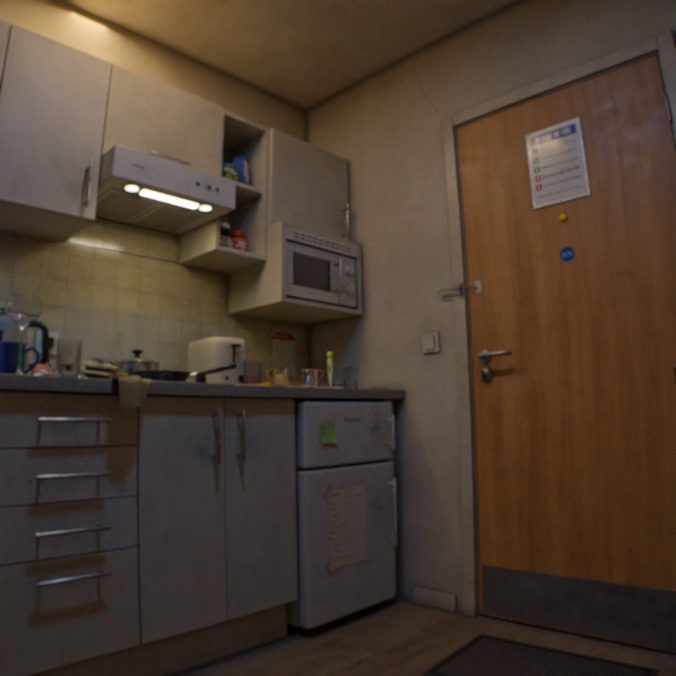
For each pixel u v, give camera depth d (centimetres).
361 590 207.3
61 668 134.6
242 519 176.6
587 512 180.7
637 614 164.4
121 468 149.7
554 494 189.8
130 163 179.5
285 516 189.5
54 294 195.3
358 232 269.8
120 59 225.2
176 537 158.8
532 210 207.1
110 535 144.4
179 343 231.7
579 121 195.6
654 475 167.0
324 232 260.1
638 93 181.0
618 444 176.3
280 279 228.0
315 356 282.0
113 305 212.0
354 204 273.6
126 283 217.1
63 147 173.5
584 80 195.8
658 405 168.7
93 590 138.5
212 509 169.1
